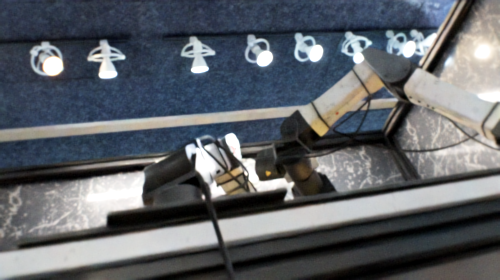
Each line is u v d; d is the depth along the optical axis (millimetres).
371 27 3937
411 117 1952
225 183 1010
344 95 1107
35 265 455
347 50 4048
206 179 659
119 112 3820
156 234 500
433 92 999
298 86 4203
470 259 806
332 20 3760
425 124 1881
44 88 3444
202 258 504
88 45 3287
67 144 3910
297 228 539
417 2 3879
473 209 620
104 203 1630
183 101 3935
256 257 517
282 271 512
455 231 591
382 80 1123
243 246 522
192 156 678
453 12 1655
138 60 3498
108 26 3220
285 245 533
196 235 509
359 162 1978
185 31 3435
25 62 3237
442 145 1807
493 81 1571
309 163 1114
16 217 1536
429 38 3923
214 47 3613
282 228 534
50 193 1615
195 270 496
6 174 1584
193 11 3330
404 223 584
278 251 526
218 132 4342
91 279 467
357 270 541
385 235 573
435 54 1751
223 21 3468
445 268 801
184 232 508
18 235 1498
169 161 670
